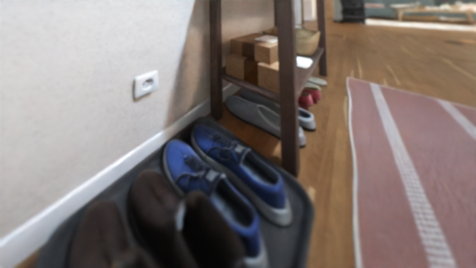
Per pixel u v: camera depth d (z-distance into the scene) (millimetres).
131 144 408
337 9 3332
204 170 346
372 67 1049
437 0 3937
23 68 278
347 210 327
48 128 299
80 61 337
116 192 355
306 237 279
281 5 421
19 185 271
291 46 401
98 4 365
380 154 445
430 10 3083
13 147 267
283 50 415
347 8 3168
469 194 352
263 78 493
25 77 280
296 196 349
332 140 494
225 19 736
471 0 3610
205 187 318
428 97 713
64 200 307
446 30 2433
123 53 401
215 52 588
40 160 290
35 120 287
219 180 345
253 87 496
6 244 253
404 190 360
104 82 368
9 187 263
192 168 359
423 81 862
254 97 666
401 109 632
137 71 426
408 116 593
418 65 1082
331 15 4447
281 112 416
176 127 501
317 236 291
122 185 366
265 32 883
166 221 263
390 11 4072
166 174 386
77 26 336
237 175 372
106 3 377
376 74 947
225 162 395
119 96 391
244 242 255
